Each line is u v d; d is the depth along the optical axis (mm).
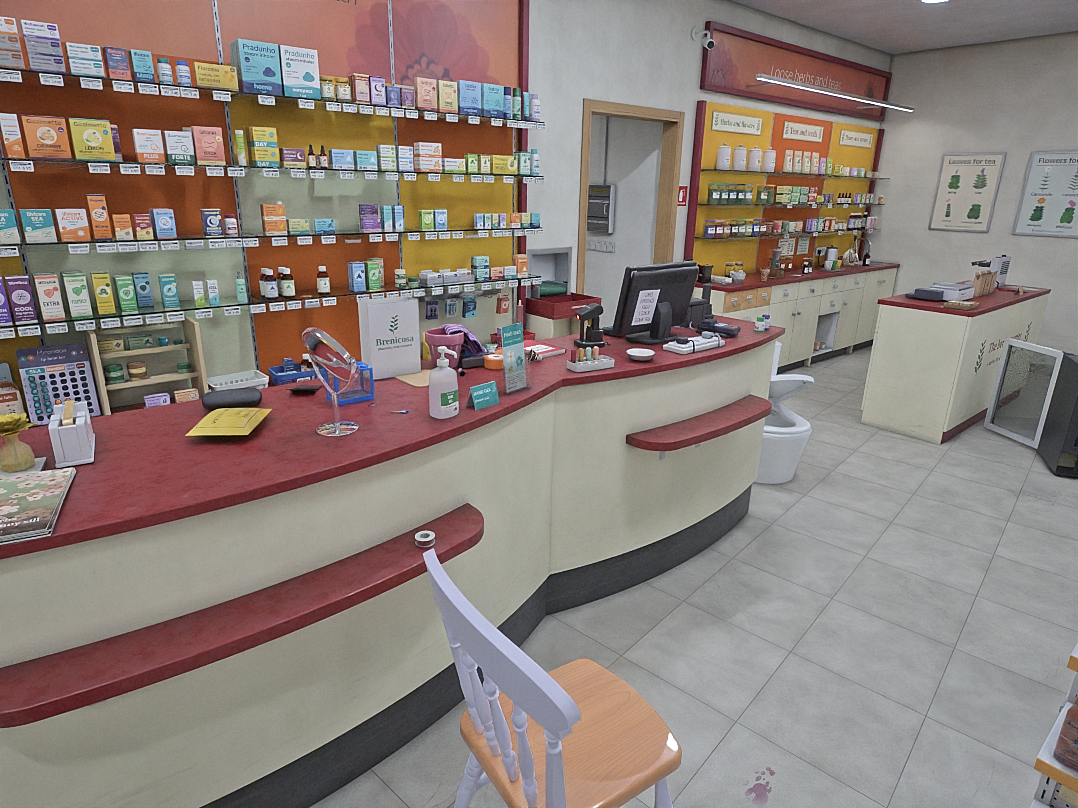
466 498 1923
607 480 2504
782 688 2233
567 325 4657
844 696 2204
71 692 1190
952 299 4472
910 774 1913
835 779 1892
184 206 2942
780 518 3391
